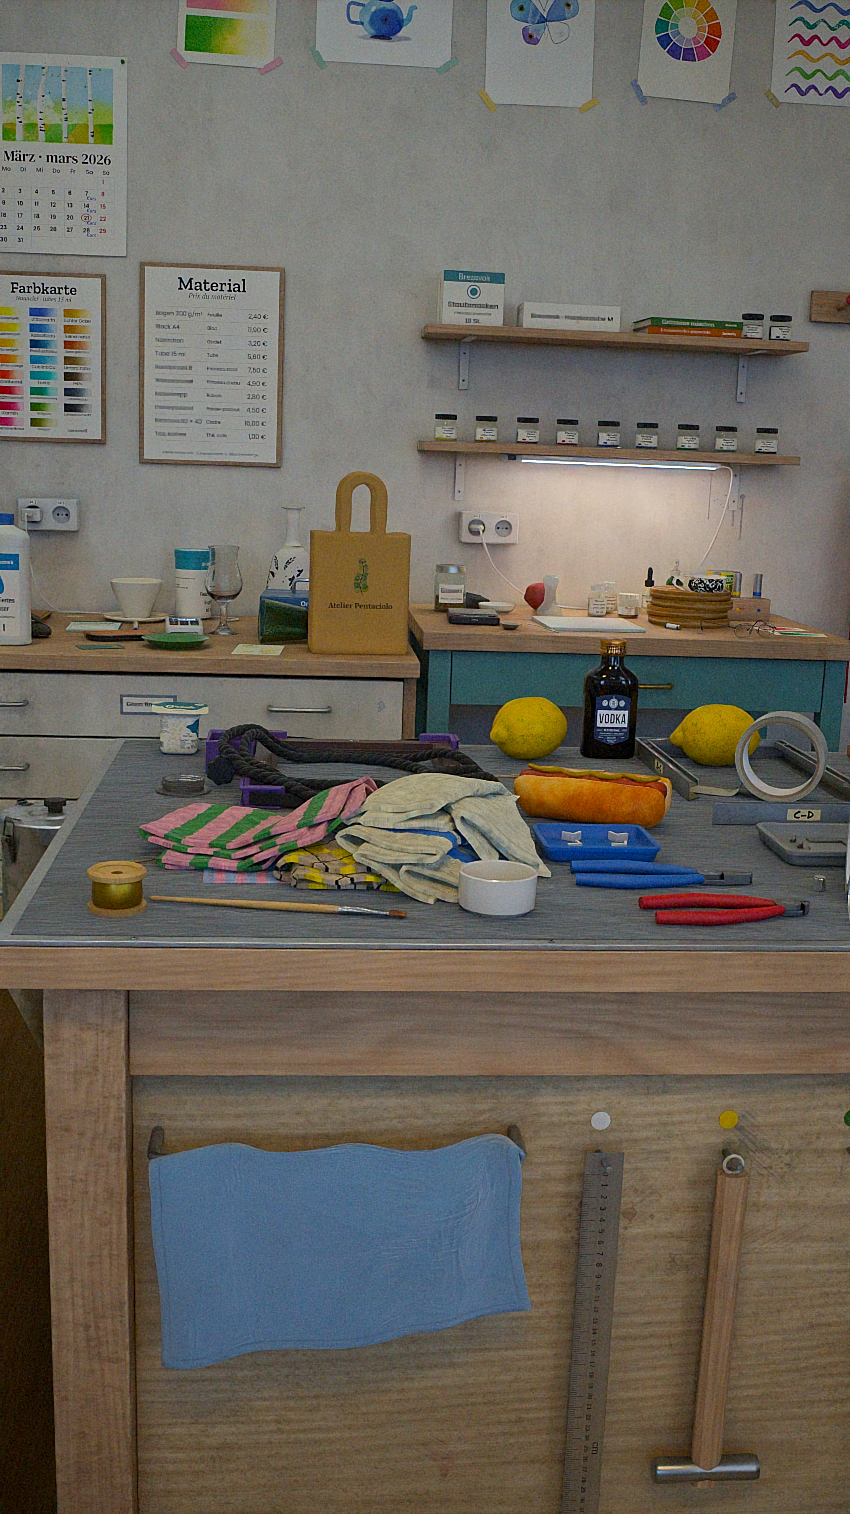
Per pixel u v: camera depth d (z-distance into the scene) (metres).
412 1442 1.239
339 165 3.284
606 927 1.127
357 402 3.394
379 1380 1.224
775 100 3.335
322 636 2.850
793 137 3.356
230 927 1.093
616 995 1.151
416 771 1.630
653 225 3.370
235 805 1.464
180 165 3.254
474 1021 1.145
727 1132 1.205
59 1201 1.124
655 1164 1.206
